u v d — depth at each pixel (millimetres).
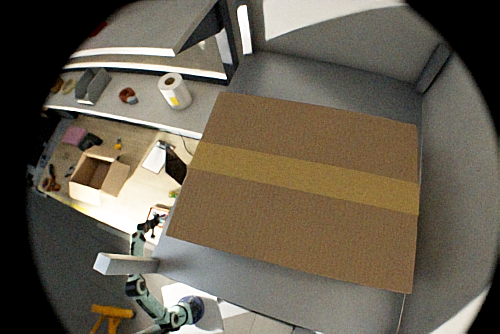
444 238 371
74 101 853
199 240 283
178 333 1184
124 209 1339
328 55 615
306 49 619
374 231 272
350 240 271
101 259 323
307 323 419
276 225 283
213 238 283
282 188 298
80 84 806
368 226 275
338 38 553
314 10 498
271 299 438
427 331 331
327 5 475
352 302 425
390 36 492
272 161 311
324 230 277
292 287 442
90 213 1347
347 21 498
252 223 286
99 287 2041
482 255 264
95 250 2166
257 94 600
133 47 422
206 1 458
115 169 1272
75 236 2229
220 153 321
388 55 546
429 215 441
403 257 260
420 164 507
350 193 289
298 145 317
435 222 413
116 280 2057
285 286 444
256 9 540
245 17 536
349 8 463
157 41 419
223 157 318
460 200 351
